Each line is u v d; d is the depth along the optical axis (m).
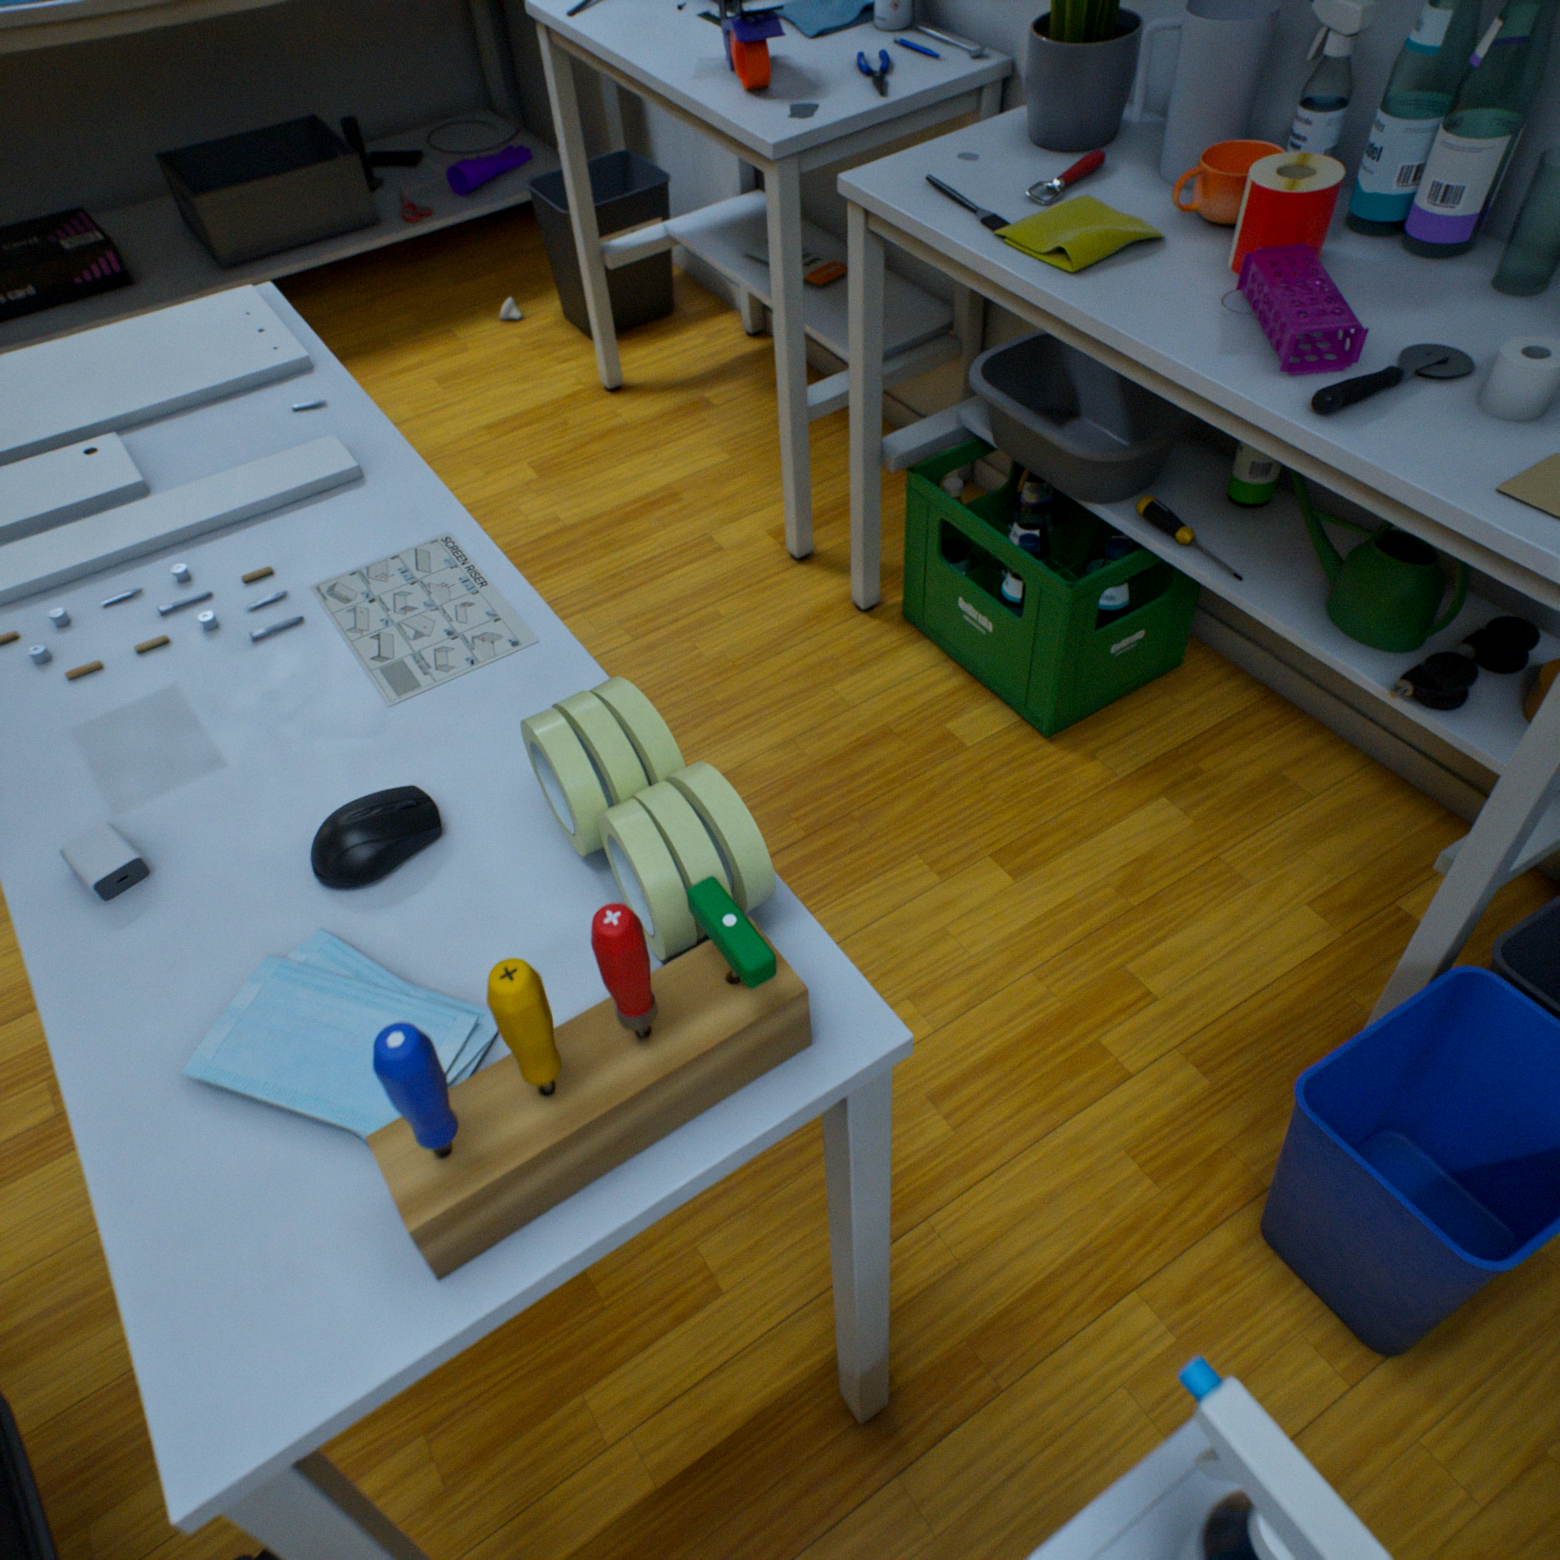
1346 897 1.858
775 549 2.516
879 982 1.805
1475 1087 1.475
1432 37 1.429
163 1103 0.866
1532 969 1.556
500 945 0.935
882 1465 1.395
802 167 1.973
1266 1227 1.510
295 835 1.024
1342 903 1.851
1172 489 1.958
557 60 2.457
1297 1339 1.457
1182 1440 0.725
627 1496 1.391
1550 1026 1.355
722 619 2.380
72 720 1.134
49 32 2.501
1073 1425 1.410
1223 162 1.636
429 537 1.291
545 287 3.327
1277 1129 1.624
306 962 0.922
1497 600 1.740
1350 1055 1.355
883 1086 0.901
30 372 1.527
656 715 0.936
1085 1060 1.703
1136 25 1.752
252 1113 0.856
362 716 1.115
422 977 0.921
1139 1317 1.481
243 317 1.596
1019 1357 1.459
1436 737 1.925
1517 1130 1.451
